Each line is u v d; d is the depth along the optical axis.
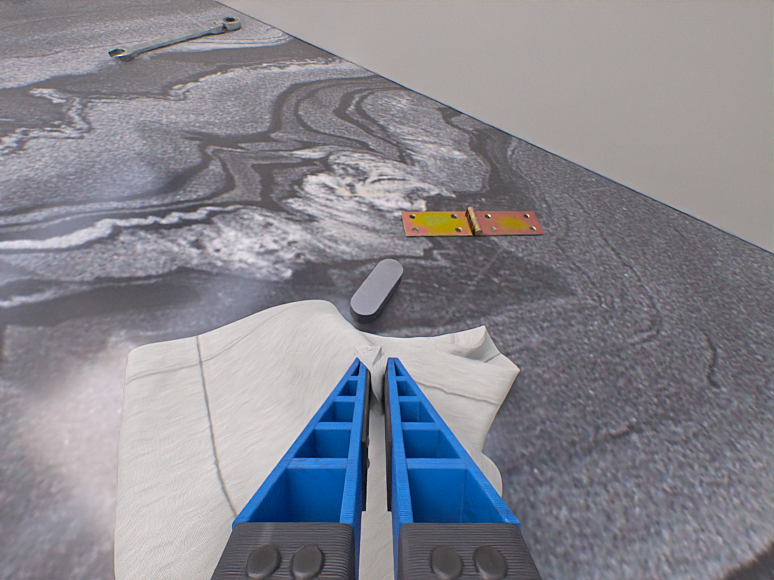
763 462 0.202
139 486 0.144
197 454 0.158
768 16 0.233
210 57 0.427
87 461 0.170
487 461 0.163
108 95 0.356
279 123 0.358
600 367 0.228
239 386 0.182
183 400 0.179
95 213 0.262
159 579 0.126
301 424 0.158
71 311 0.214
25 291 0.219
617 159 0.341
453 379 0.187
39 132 0.311
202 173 0.301
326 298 0.239
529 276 0.269
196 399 0.182
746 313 0.269
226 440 0.162
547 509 0.177
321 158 0.330
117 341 0.206
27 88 0.349
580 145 0.354
